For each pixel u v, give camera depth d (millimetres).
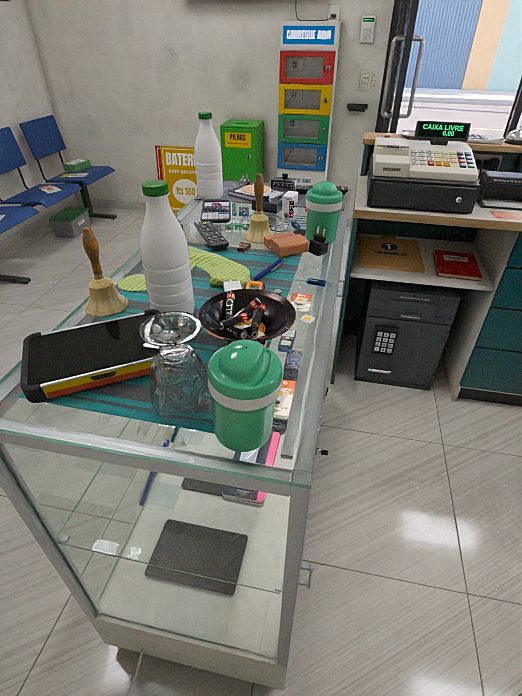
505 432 1800
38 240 3414
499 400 1929
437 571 1335
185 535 1162
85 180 3329
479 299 1750
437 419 1860
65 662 1136
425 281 1640
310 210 990
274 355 496
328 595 1277
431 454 1705
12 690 1085
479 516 1487
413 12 2042
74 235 3436
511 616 1230
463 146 1533
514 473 1632
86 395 616
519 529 1447
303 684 1101
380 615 1233
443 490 1572
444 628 1206
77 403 603
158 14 3013
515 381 1790
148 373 644
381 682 1104
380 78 2973
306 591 1287
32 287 2793
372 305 1791
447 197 1401
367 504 1525
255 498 862
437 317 1762
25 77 3238
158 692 1086
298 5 2819
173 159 3612
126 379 635
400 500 1538
